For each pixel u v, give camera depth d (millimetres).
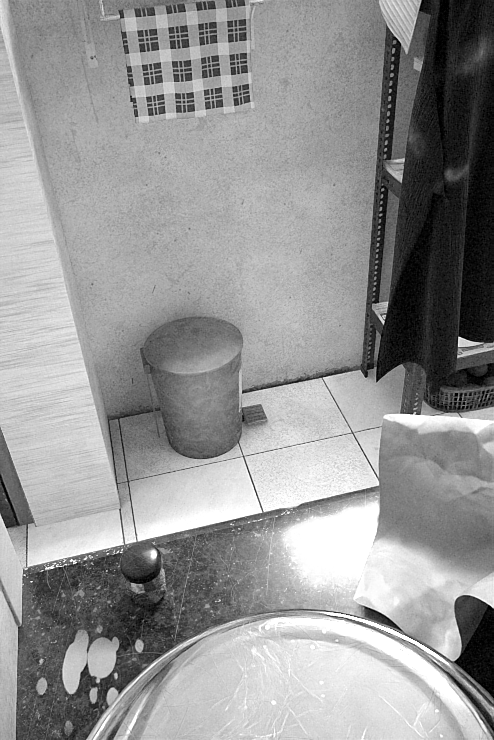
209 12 1216
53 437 1508
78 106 1456
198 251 1717
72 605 433
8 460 1533
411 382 1708
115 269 1690
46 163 1487
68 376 1428
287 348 1959
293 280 1834
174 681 320
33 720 376
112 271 1691
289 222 1733
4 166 1160
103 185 1565
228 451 1816
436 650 373
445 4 1223
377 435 1838
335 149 1652
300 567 446
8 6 1293
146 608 428
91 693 386
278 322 1900
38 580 450
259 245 1749
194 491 1713
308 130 1609
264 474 1746
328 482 1712
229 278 1783
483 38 1183
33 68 1394
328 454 1791
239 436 1840
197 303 1802
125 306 1755
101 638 413
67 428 1503
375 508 482
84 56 1404
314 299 1886
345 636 333
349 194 1730
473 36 1169
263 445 1831
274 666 324
